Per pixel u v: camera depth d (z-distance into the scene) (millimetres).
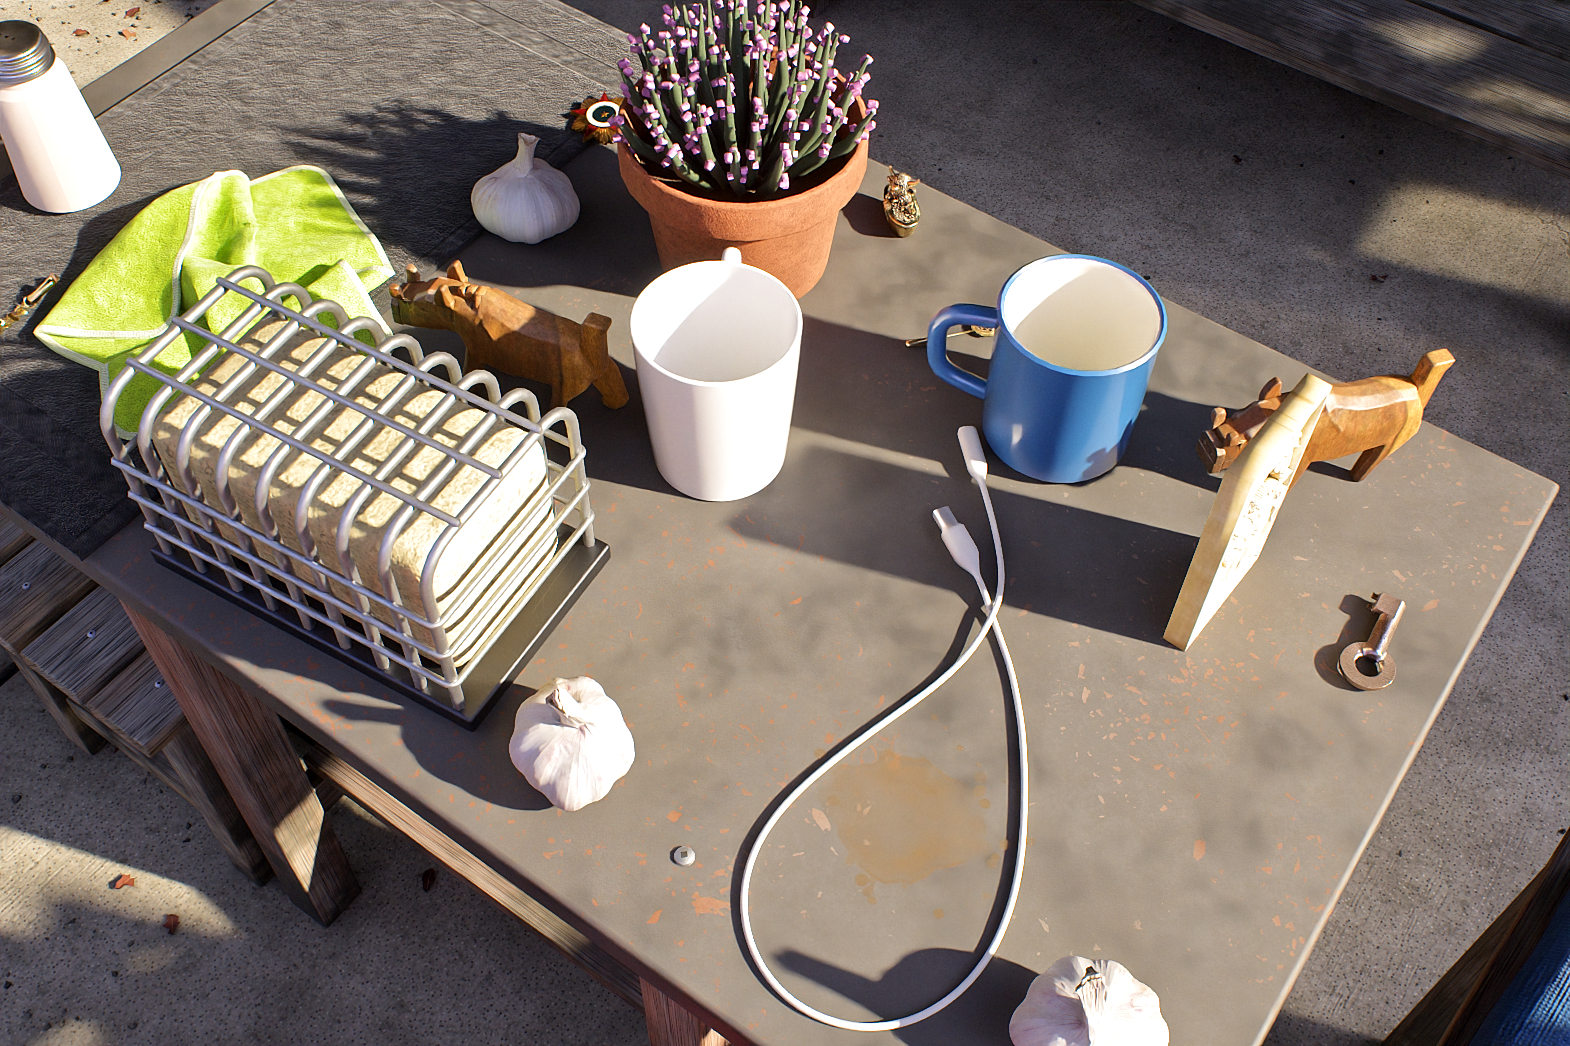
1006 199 1847
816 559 822
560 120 1022
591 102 1024
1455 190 1867
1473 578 821
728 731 761
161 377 719
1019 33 2035
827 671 782
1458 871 1350
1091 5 2073
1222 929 705
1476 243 1813
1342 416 804
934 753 756
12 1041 1246
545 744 708
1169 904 712
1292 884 718
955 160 1887
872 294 938
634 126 893
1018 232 972
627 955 698
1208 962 696
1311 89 1975
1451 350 1713
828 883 715
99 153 949
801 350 911
